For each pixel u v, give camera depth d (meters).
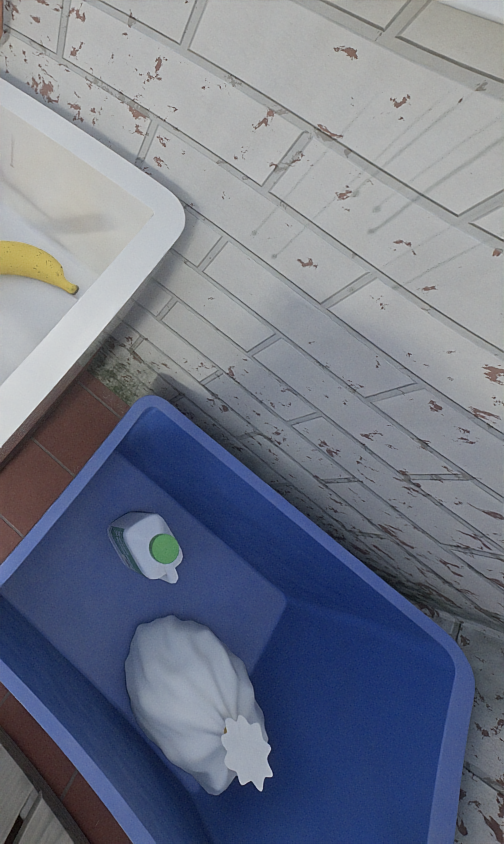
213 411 0.709
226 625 0.773
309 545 0.614
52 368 0.356
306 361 0.475
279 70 0.298
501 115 0.230
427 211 0.286
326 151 0.311
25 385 0.350
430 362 0.360
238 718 0.533
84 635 0.769
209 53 0.327
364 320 0.383
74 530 0.849
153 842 0.465
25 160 0.516
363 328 0.389
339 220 0.340
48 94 0.489
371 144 0.285
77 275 0.580
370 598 0.589
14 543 0.844
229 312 0.519
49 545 0.837
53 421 0.947
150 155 0.446
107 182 0.441
